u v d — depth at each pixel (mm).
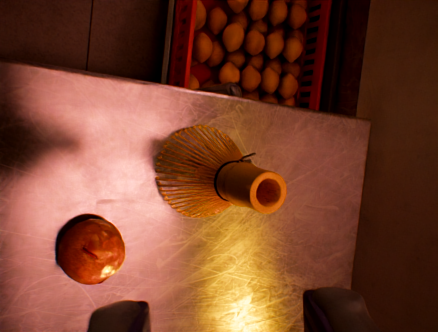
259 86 1197
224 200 280
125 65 1190
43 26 1091
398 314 898
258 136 359
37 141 285
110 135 306
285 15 1103
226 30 1052
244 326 371
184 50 987
